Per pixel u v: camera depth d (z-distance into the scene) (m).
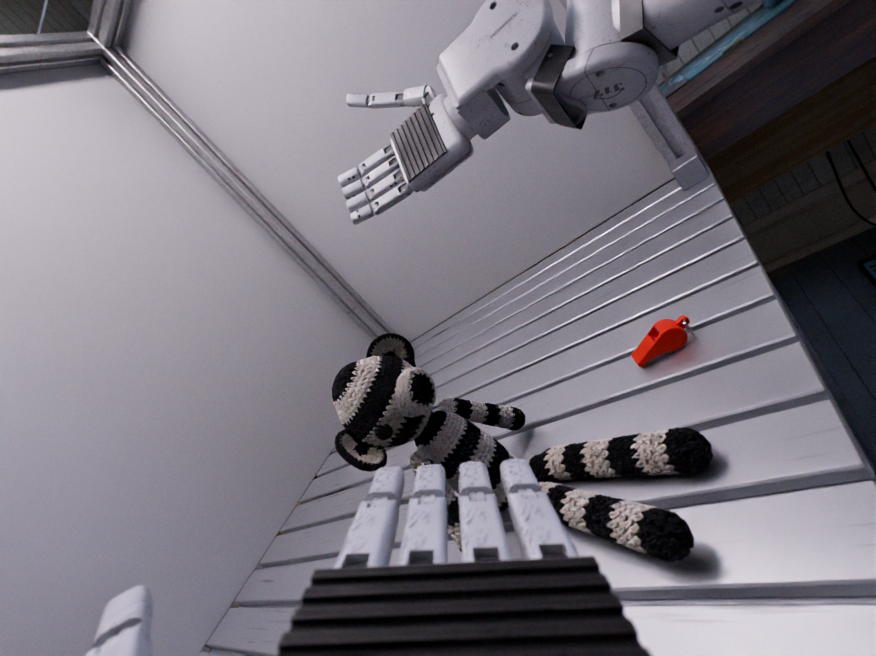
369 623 0.092
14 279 0.634
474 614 0.091
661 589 0.242
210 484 0.696
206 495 0.686
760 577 0.213
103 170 0.794
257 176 0.959
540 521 0.143
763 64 0.807
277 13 0.742
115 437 0.637
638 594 0.253
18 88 0.753
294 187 0.941
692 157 0.589
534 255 0.837
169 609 0.596
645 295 0.480
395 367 0.360
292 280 0.986
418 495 0.177
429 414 0.370
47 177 0.724
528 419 0.460
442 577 0.105
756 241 1.412
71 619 0.530
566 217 0.773
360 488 0.633
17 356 0.600
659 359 0.385
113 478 0.615
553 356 0.535
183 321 0.777
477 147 0.756
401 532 0.469
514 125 0.714
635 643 0.081
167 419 0.693
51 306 0.651
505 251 0.854
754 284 0.371
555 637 0.083
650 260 0.539
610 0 0.354
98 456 0.614
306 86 0.800
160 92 0.907
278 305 0.931
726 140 0.893
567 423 0.409
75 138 0.784
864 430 0.767
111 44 0.876
